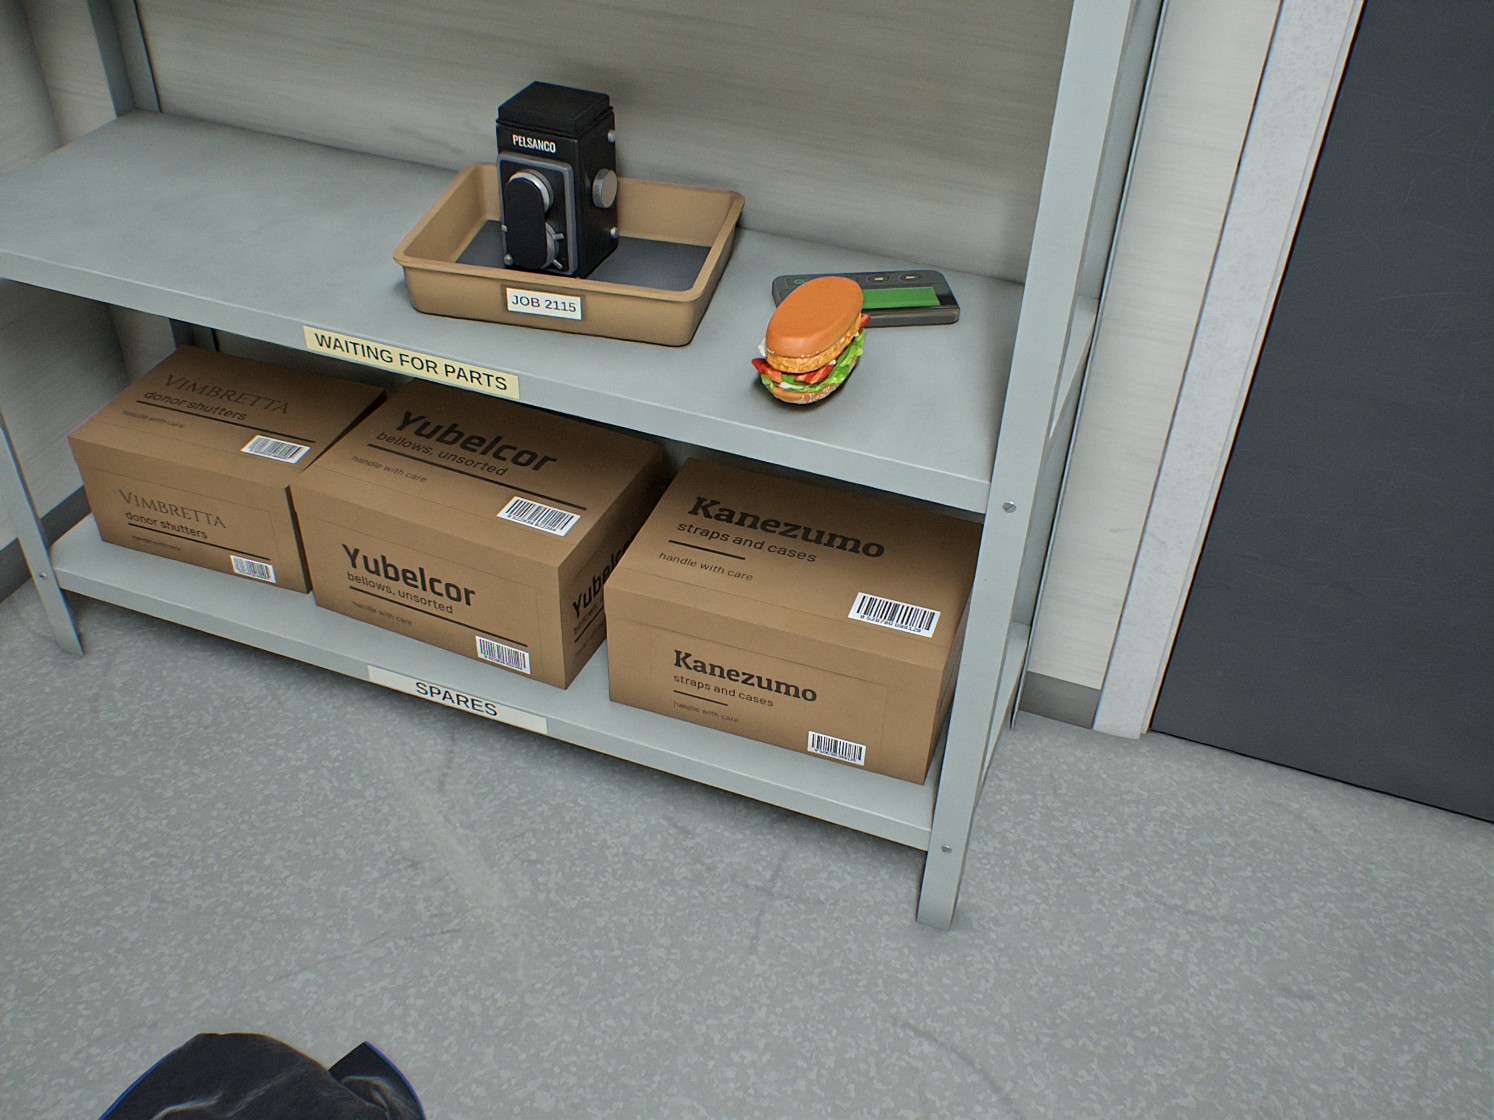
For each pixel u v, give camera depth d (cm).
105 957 131.4
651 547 135.9
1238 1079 125.7
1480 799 147.6
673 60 128.6
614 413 113.5
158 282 123.7
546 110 117.3
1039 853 144.5
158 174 140.2
